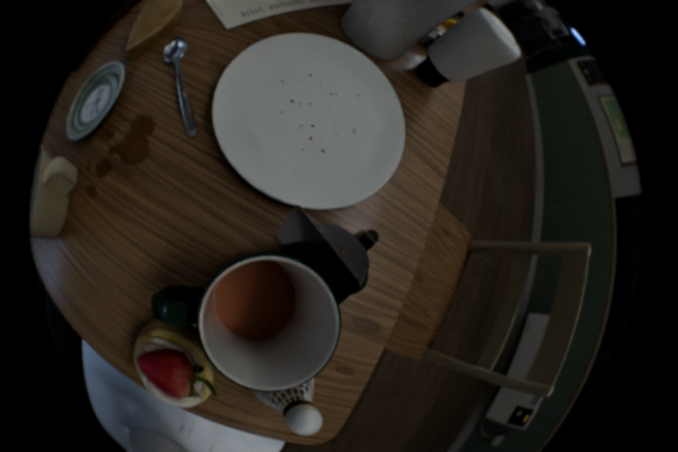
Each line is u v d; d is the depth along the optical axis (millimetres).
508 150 1692
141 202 182
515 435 911
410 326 636
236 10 216
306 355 158
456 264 714
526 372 1166
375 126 270
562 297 410
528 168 1837
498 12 2710
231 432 285
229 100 206
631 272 545
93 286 151
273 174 220
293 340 186
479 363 508
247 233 220
